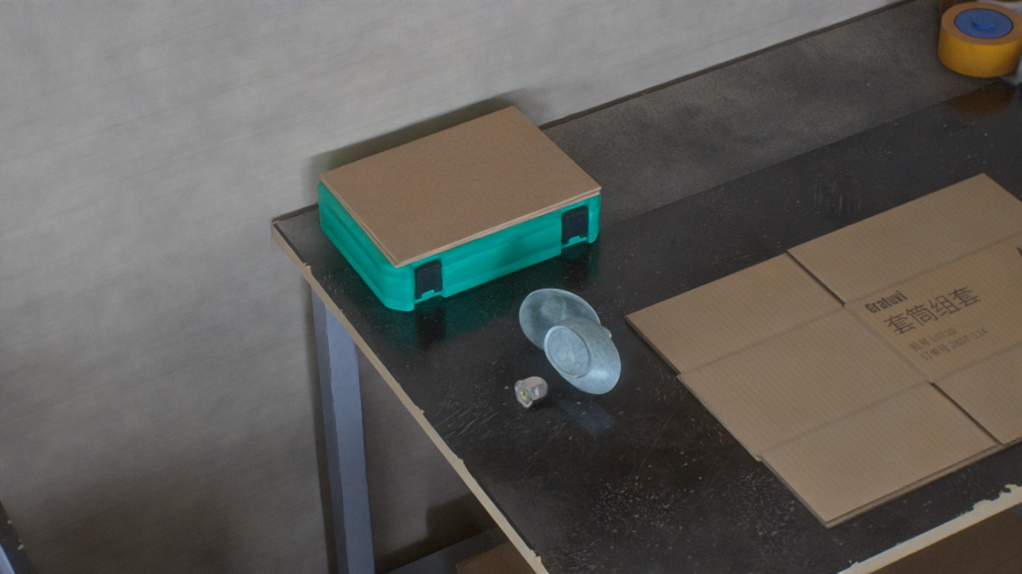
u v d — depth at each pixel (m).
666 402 2.157
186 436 2.570
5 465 2.449
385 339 2.256
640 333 2.242
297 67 2.339
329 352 2.500
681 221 2.406
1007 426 2.098
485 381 2.194
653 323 2.249
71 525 2.556
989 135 2.521
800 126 2.552
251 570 2.765
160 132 2.294
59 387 2.424
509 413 2.153
